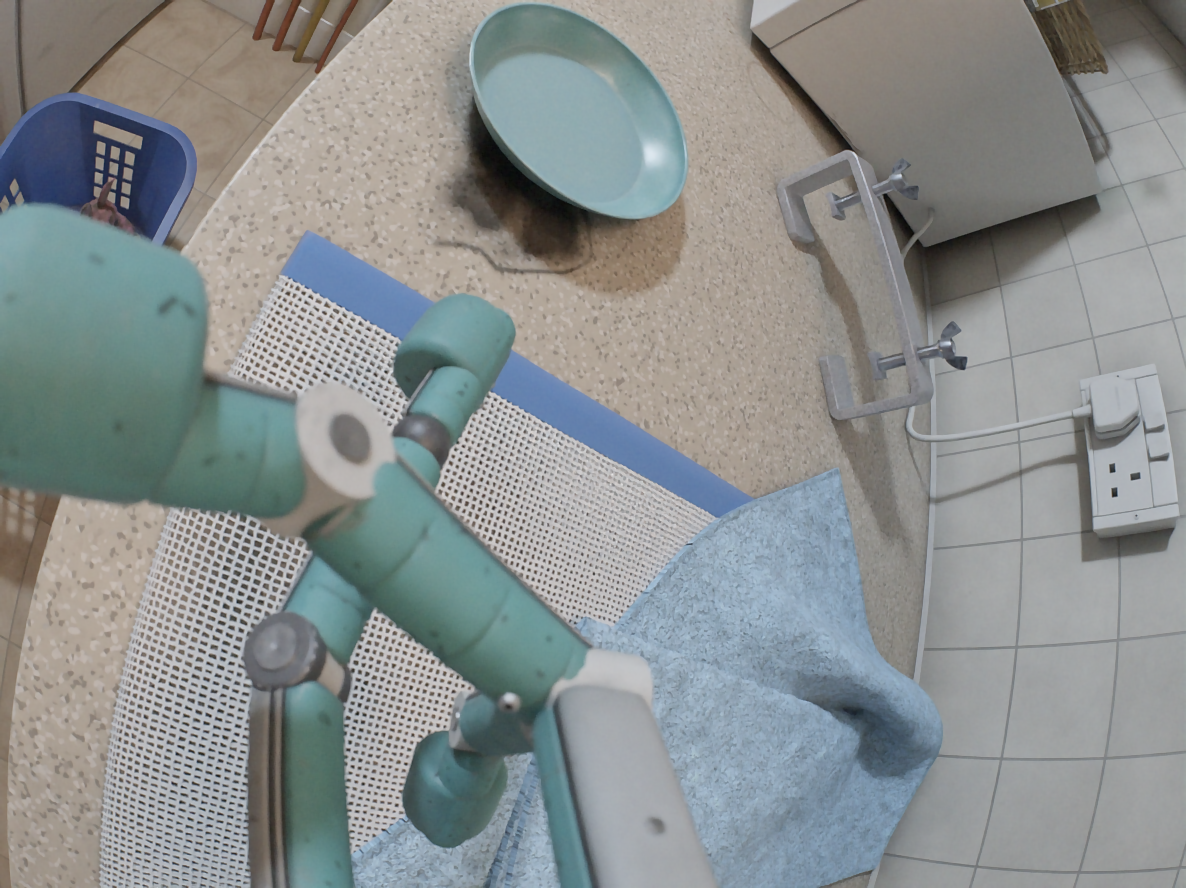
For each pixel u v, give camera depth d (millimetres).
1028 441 492
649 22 384
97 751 126
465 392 125
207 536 169
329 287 210
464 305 134
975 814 377
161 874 126
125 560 149
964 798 393
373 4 961
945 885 359
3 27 330
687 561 304
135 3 686
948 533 527
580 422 278
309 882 56
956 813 391
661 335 327
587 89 317
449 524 65
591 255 303
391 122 237
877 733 411
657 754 64
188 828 140
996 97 432
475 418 246
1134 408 363
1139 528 359
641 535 292
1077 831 296
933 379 608
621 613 279
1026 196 523
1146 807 257
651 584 290
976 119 466
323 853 60
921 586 517
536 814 216
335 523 56
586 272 299
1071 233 512
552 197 292
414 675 211
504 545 246
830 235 498
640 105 336
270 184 198
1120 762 298
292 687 76
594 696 70
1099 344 455
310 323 206
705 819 270
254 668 77
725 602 314
